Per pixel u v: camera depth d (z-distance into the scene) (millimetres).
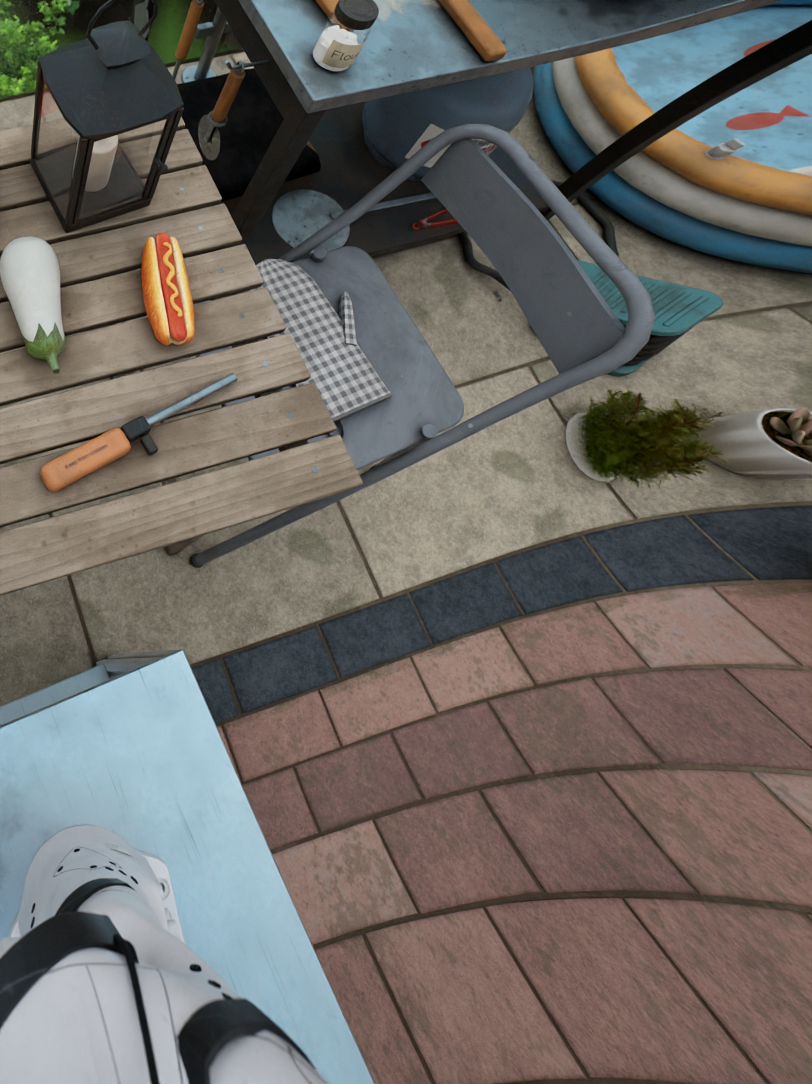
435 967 1217
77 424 871
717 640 1440
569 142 1918
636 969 1248
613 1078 1212
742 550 1514
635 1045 1222
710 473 1579
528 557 1487
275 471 848
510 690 1379
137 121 820
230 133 1729
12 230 997
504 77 1513
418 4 1100
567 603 1452
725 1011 1249
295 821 1275
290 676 1383
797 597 1484
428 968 1215
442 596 1451
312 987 752
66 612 1436
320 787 1299
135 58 788
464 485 1556
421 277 1793
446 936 1230
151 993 478
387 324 1230
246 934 762
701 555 1504
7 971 474
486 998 1213
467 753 1329
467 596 1451
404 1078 1177
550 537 1506
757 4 1113
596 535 1511
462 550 1492
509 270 1068
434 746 1331
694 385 1670
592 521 1523
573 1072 1204
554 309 1002
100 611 1437
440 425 1148
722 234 1773
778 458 1508
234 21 1202
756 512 1549
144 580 1464
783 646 1447
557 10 1099
